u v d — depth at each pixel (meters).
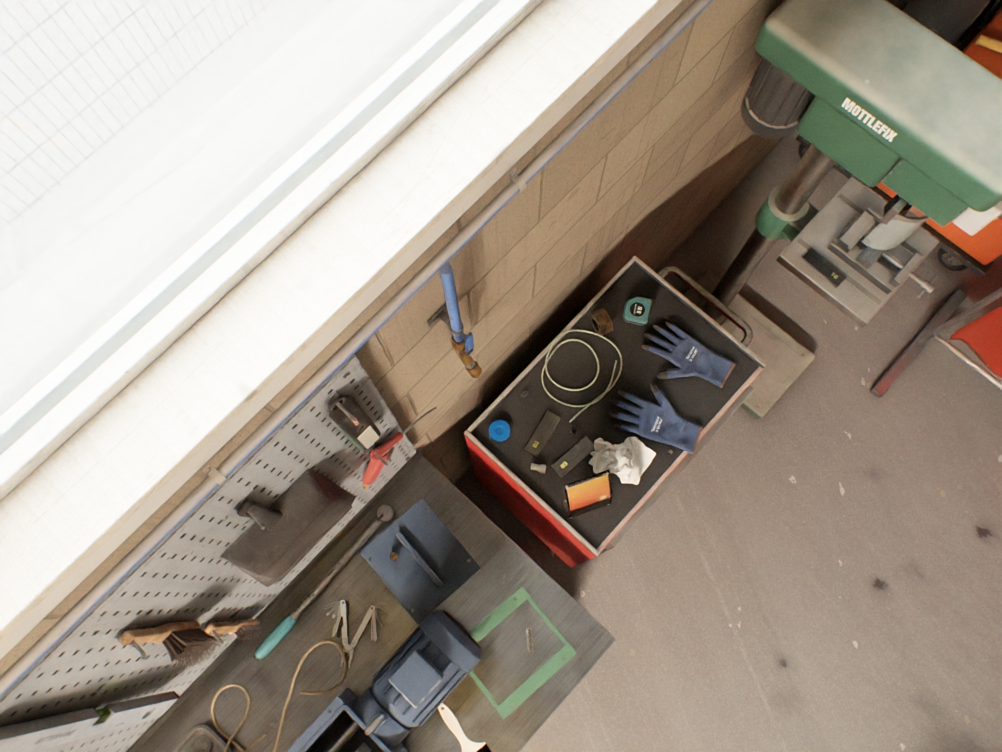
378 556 2.050
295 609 2.000
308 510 1.419
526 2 1.126
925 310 3.157
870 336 3.133
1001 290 2.578
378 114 1.083
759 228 2.293
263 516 1.344
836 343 3.128
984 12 3.349
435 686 1.767
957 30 2.533
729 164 2.768
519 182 1.170
